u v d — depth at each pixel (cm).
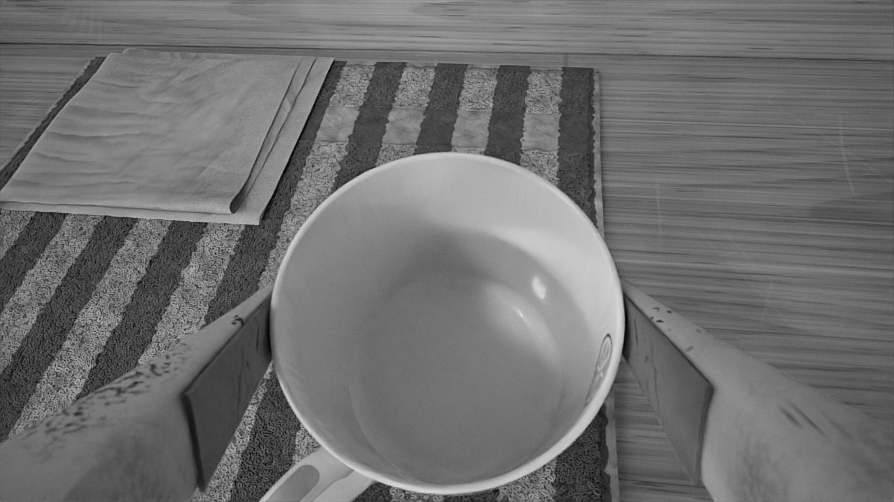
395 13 44.4
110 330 31.3
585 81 42.5
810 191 35.3
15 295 33.2
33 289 33.4
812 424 8.1
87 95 43.2
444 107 41.5
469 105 41.5
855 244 32.7
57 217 36.9
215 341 11.4
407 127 40.4
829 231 33.4
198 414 9.8
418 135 39.8
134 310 32.0
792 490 7.4
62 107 44.1
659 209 35.1
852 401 27.2
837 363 28.4
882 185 35.3
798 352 28.9
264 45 47.9
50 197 36.7
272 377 29.1
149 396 9.2
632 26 42.9
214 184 37.0
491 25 44.2
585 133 39.0
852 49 42.2
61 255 34.9
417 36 45.7
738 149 37.9
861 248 32.5
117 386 9.6
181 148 39.7
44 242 35.6
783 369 28.4
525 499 24.9
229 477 26.1
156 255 34.5
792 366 28.4
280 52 47.8
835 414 8.4
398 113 41.4
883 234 33.0
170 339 30.8
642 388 12.6
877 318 29.8
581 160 37.5
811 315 30.1
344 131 40.5
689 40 43.2
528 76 43.2
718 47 43.4
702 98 41.3
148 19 47.3
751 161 37.2
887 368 28.1
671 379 10.9
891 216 33.8
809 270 31.8
